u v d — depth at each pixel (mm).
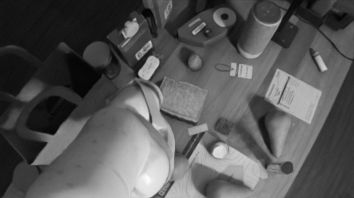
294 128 613
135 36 558
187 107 614
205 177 600
